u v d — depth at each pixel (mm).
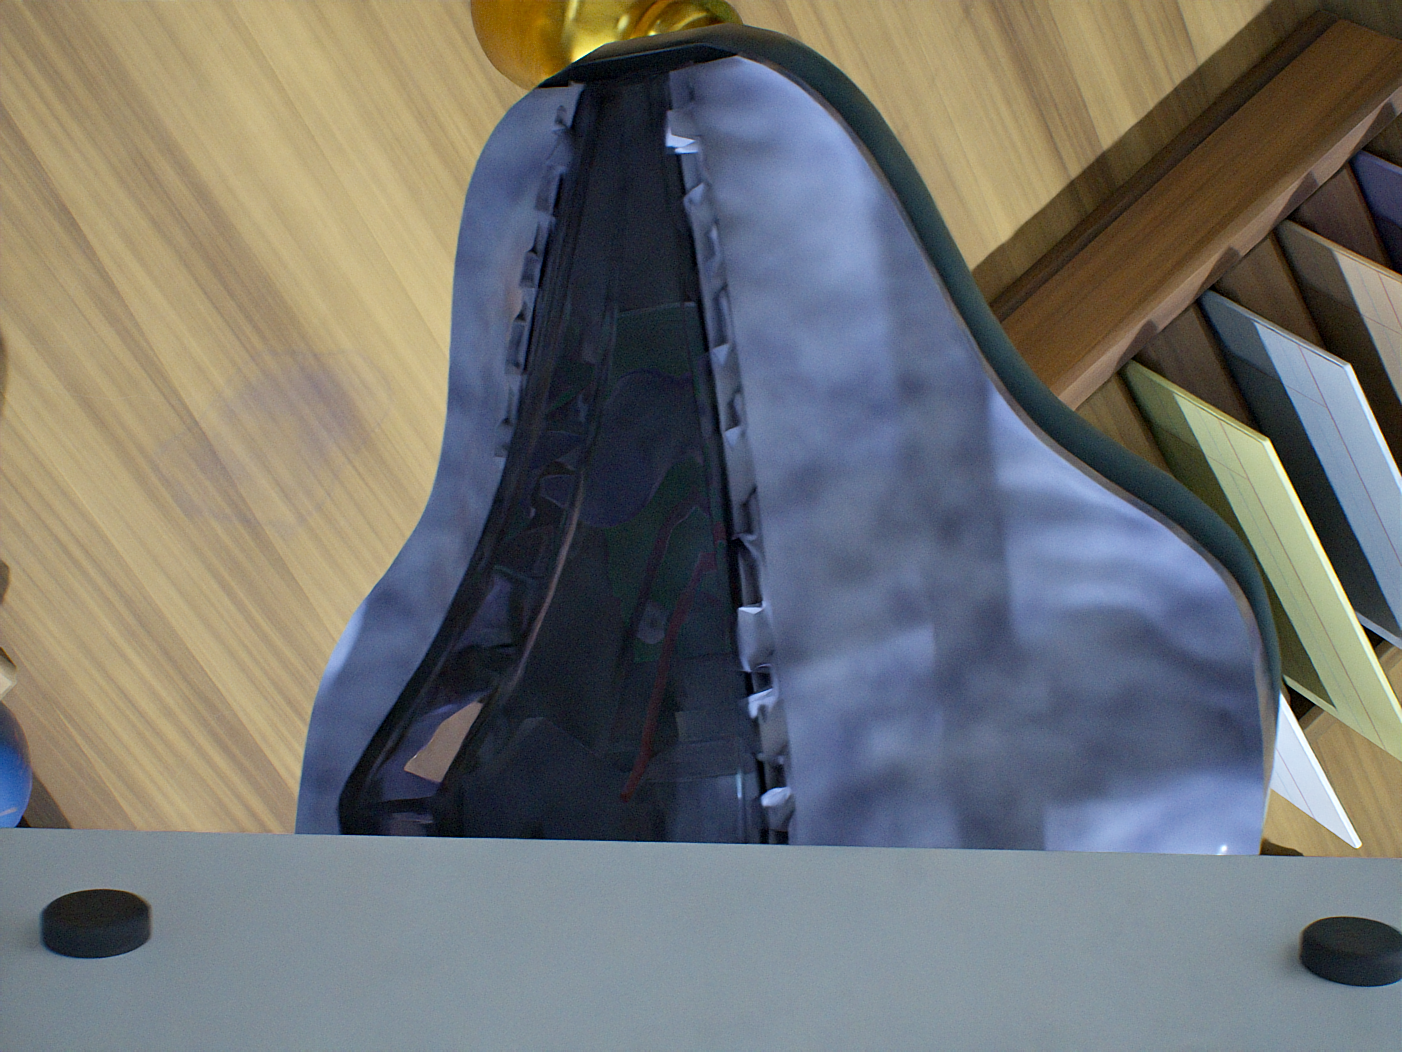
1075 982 159
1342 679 706
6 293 554
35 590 584
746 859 175
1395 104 668
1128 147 685
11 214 548
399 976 157
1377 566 708
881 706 236
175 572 599
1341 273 665
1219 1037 152
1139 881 173
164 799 620
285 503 606
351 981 157
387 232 592
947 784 238
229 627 611
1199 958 162
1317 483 700
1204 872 175
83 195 554
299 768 635
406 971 158
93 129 550
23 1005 153
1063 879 173
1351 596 740
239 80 561
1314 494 707
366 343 600
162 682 608
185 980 156
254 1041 149
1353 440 659
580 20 554
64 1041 149
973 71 652
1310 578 669
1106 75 673
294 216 579
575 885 170
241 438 594
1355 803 832
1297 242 673
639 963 160
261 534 606
